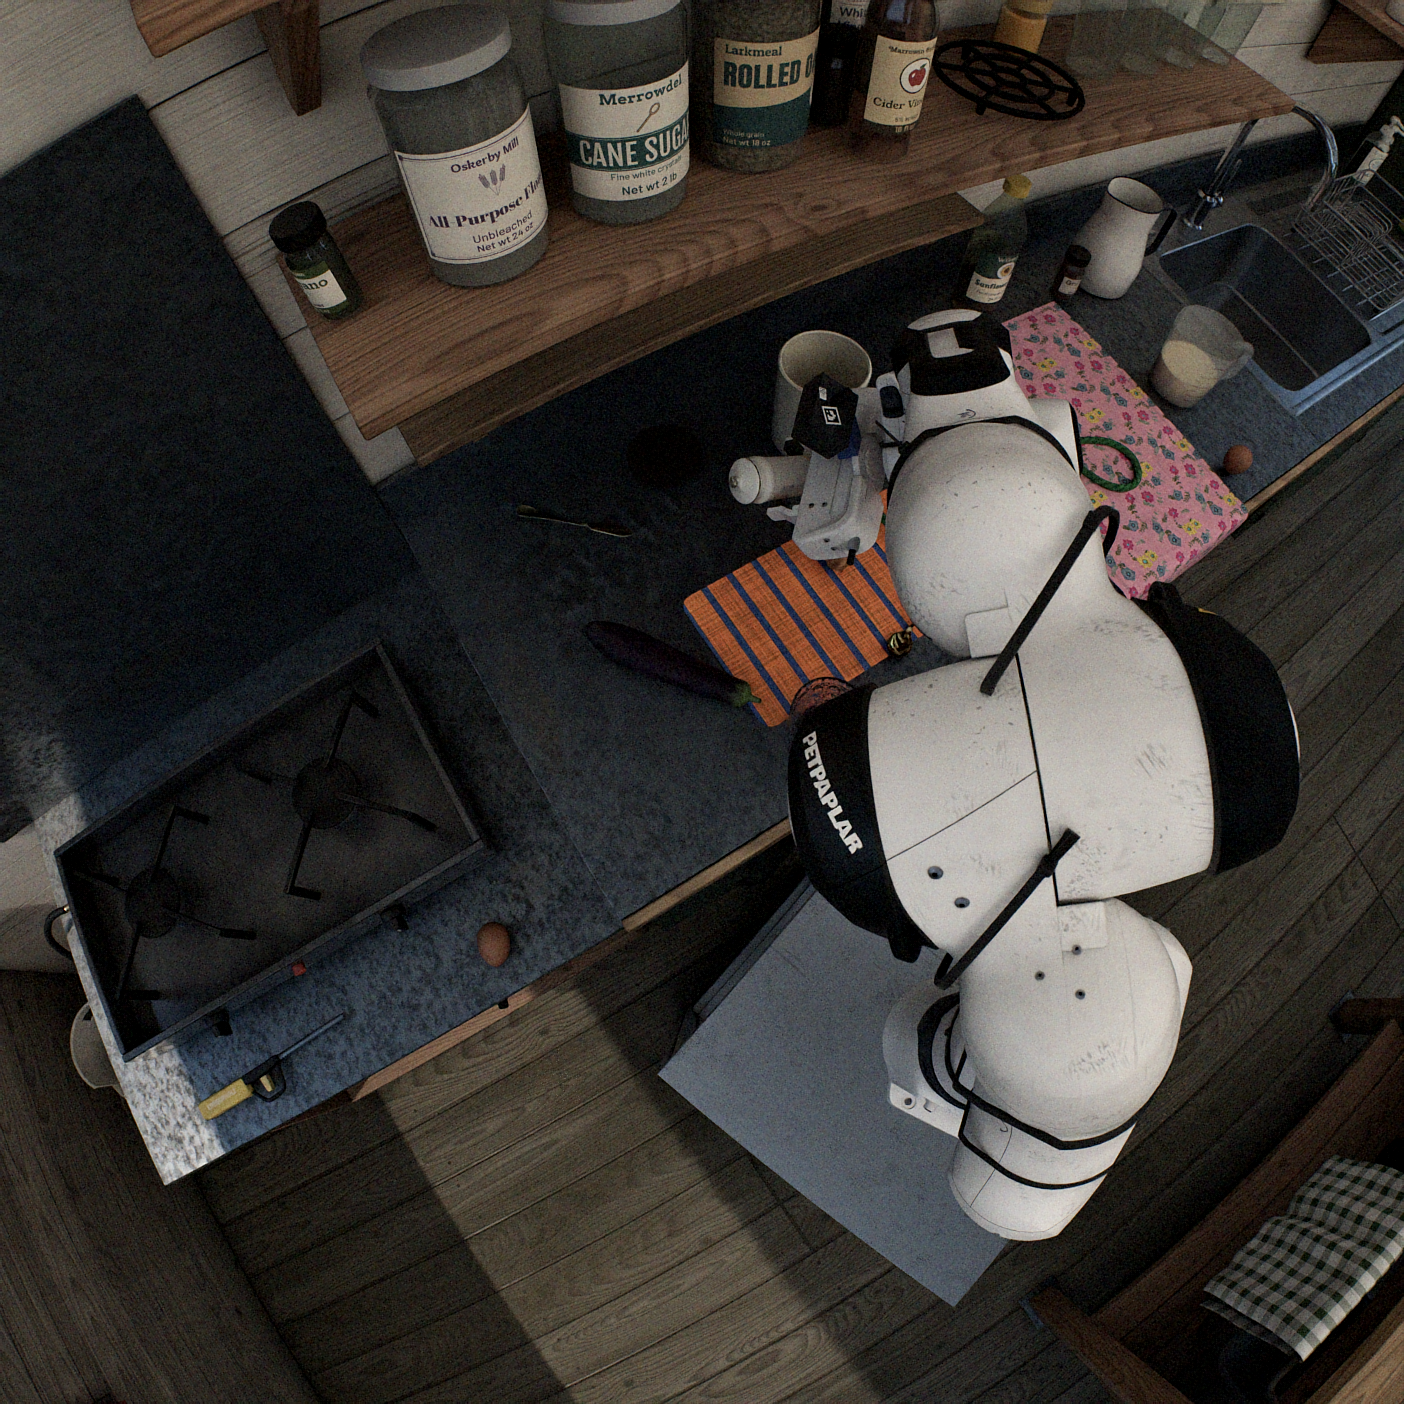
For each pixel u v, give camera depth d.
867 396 0.774
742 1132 0.794
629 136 0.502
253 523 0.858
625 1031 1.669
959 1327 1.448
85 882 0.939
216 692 1.077
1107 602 0.293
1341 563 2.051
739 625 0.977
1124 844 0.262
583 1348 1.441
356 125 0.536
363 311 0.565
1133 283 1.196
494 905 0.992
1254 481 1.066
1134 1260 1.479
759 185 0.610
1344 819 1.801
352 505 0.942
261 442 0.767
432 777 1.000
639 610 0.985
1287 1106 1.575
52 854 0.999
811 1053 0.821
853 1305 1.473
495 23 0.396
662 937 1.733
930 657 0.967
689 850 0.895
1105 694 0.267
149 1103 0.894
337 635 1.107
